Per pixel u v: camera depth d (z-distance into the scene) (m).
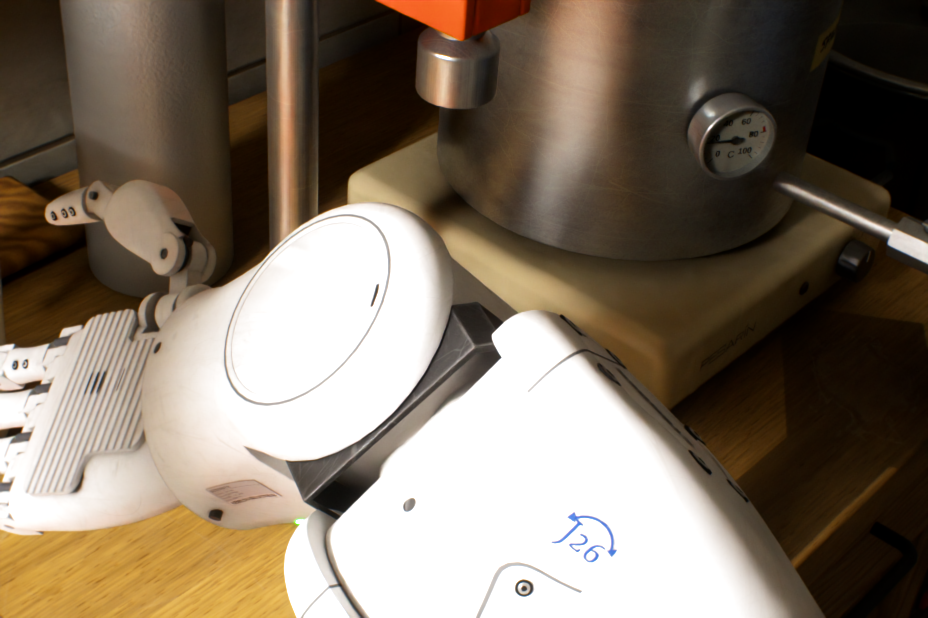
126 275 0.979
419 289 0.377
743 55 0.843
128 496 0.478
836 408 0.949
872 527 1.031
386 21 1.330
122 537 0.815
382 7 1.317
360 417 0.374
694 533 0.326
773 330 0.980
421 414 0.385
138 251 0.516
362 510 0.365
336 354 0.377
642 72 0.840
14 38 1.033
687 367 0.893
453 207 0.977
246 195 1.103
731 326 0.917
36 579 0.786
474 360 0.393
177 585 0.790
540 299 0.922
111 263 0.979
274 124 0.788
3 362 0.576
